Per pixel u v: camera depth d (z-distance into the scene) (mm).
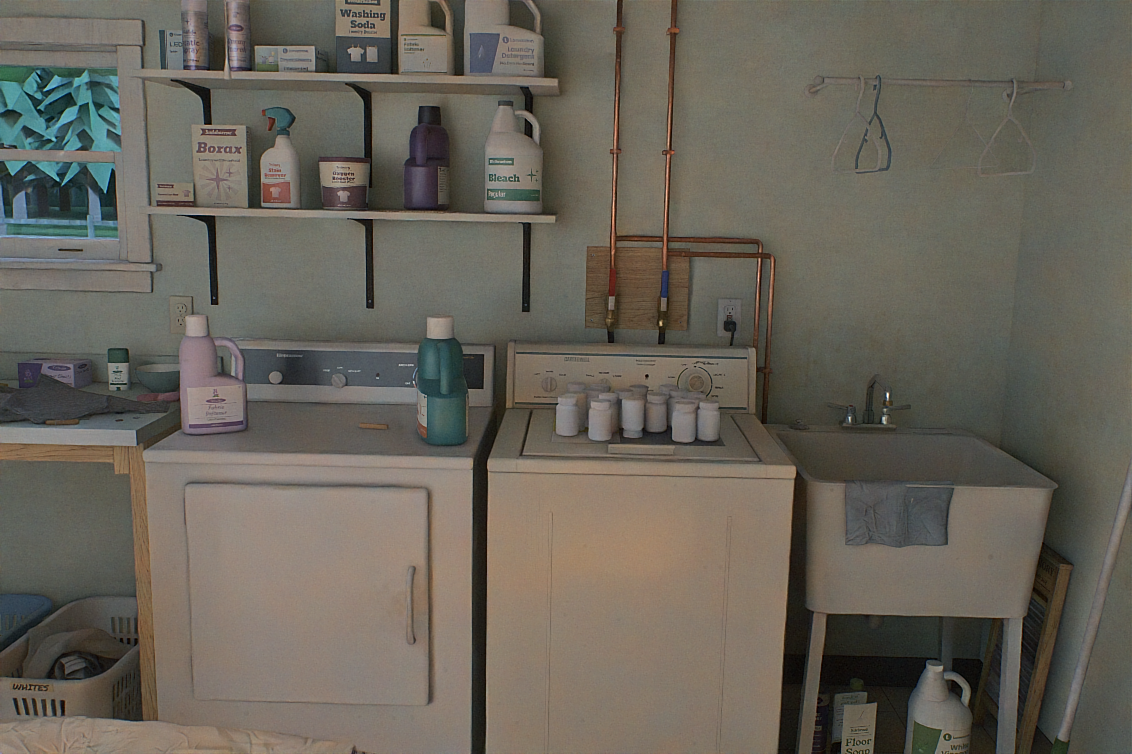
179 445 2322
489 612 2330
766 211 2959
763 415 3009
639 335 3024
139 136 2924
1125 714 2340
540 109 2917
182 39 2703
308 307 3021
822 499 2405
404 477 2289
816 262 2982
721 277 2993
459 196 2961
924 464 2910
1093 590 2497
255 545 2288
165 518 2311
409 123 2927
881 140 2921
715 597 2318
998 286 2989
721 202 2956
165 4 2879
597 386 2620
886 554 2434
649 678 2354
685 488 2276
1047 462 2757
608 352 2821
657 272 2973
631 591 2318
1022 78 2888
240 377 2461
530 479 2276
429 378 2426
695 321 3016
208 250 2995
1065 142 2697
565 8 2869
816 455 2910
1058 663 2668
